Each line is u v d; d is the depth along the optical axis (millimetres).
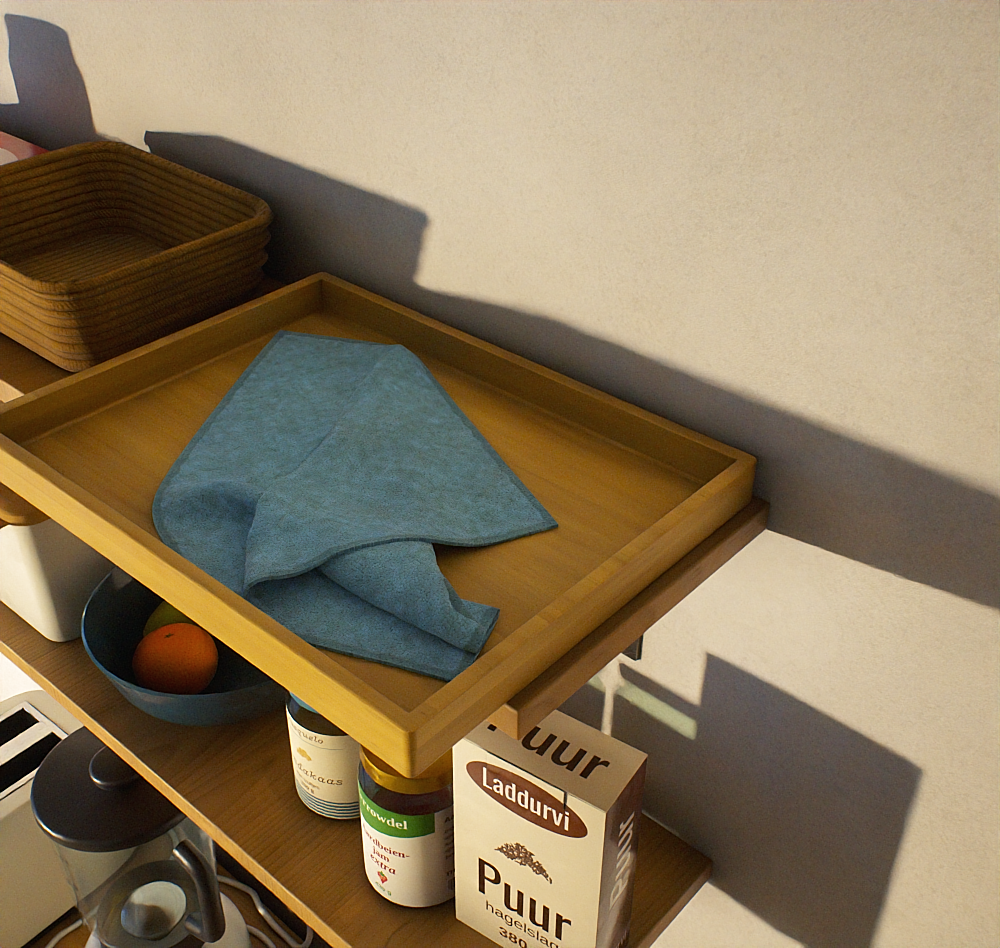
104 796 1018
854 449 570
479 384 711
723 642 688
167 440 661
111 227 880
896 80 483
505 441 659
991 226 482
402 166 700
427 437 654
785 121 522
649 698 756
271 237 820
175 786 834
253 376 715
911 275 513
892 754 638
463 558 575
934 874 655
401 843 715
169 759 854
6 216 829
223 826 806
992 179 474
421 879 733
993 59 455
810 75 506
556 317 667
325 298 784
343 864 780
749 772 721
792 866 732
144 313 720
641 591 560
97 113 903
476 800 672
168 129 849
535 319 679
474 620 529
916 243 506
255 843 794
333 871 776
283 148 769
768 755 704
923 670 600
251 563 548
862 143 503
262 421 673
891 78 484
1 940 1273
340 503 595
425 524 579
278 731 874
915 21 468
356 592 541
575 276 644
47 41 907
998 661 568
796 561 624
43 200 845
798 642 648
